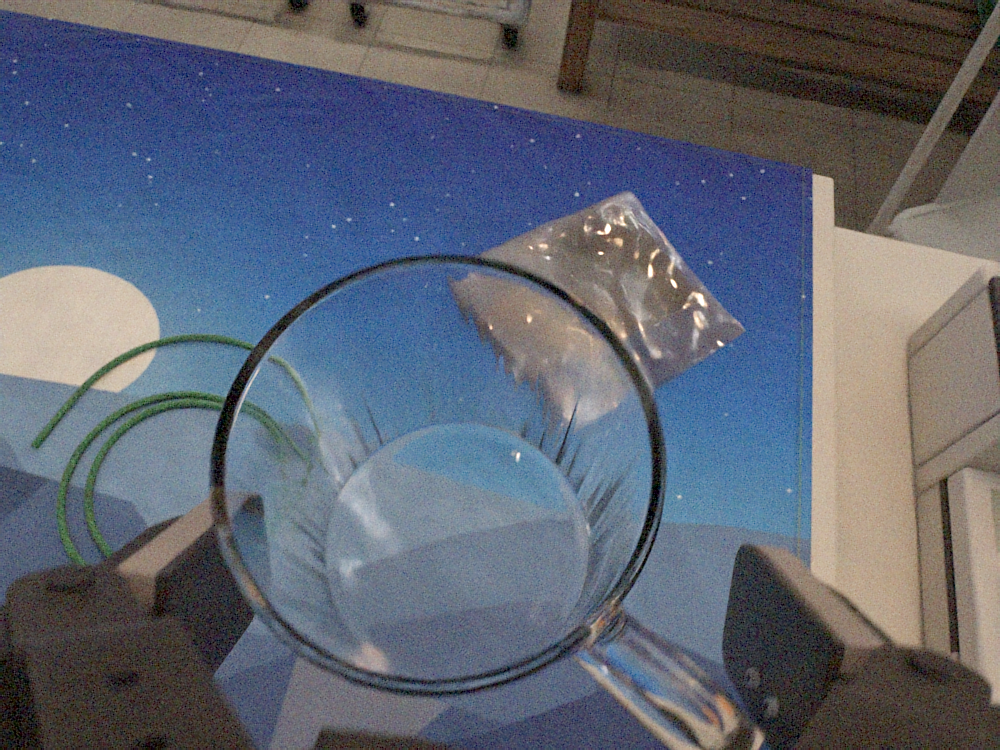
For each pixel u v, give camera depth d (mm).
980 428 456
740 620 122
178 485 431
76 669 57
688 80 1886
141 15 1857
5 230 505
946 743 59
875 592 484
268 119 568
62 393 452
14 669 69
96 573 85
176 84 579
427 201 542
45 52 587
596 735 386
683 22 1666
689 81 1884
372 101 585
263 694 383
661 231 545
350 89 589
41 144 542
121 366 464
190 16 1868
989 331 468
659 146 584
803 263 541
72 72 578
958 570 447
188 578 95
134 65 586
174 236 512
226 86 582
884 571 491
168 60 591
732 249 542
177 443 443
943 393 506
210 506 114
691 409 479
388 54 1851
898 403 552
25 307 478
